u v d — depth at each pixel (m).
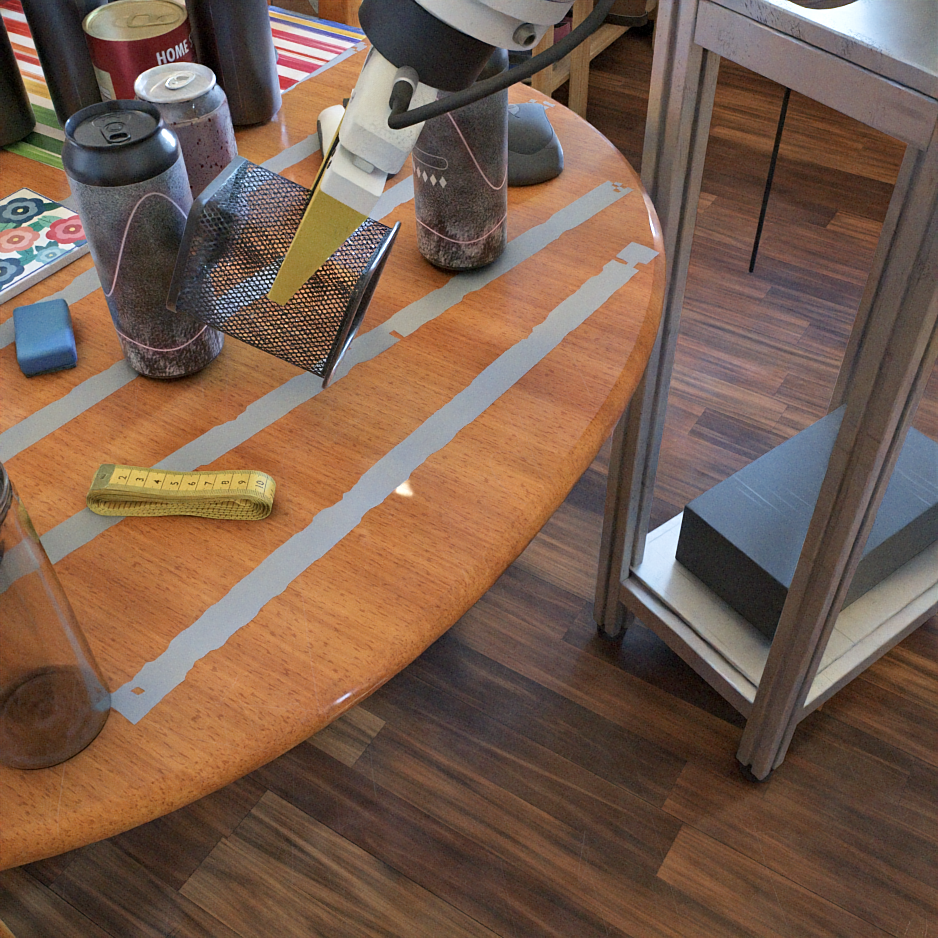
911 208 0.755
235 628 0.563
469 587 0.585
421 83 0.498
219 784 0.515
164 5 0.859
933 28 0.741
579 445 0.656
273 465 0.647
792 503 1.282
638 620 1.474
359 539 0.605
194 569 0.592
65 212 0.832
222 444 0.661
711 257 2.068
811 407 1.767
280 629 0.563
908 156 1.241
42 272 0.781
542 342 0.724
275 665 0.547
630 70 2.622
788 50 0.782
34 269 0.779
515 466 0.643
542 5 0.462
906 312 0.807
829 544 0.986
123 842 1.264
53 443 0.664
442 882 1.224
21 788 0.502
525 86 0.982
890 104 0.733
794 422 1.743
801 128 2.408
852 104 0.758
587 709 1.378
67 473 0.646
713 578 1.303
